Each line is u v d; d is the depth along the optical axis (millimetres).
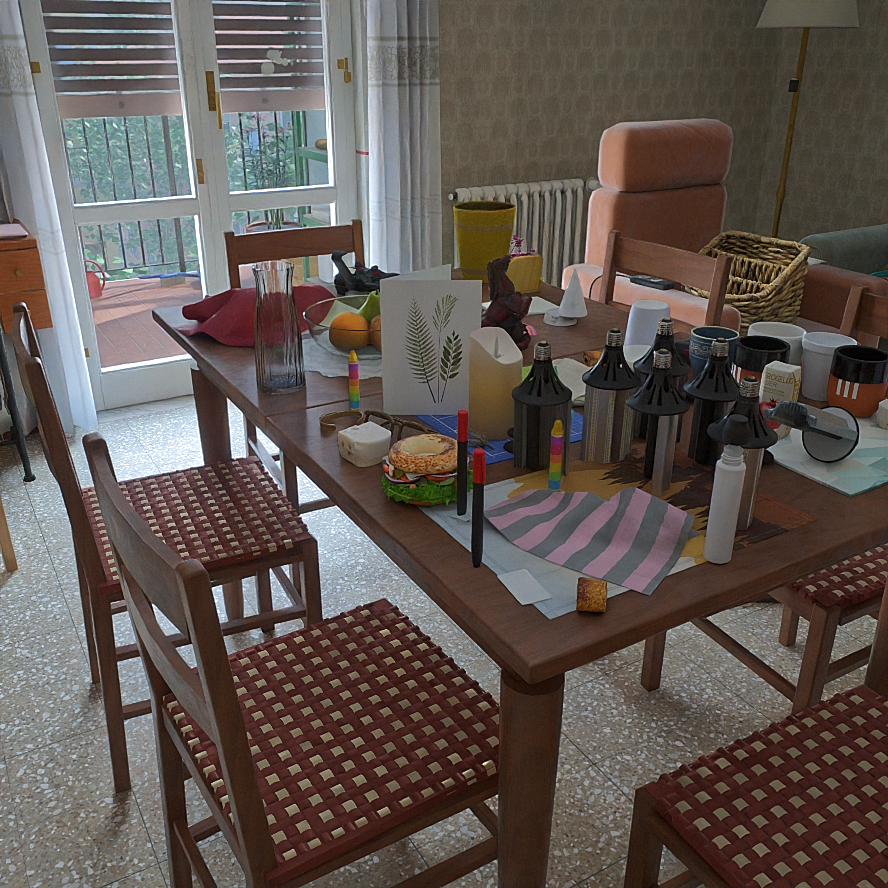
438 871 1158
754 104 4449
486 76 3642
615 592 926
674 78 4136
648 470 1155
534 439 1169
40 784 1699
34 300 2658
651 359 1218
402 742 1160
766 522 1062
